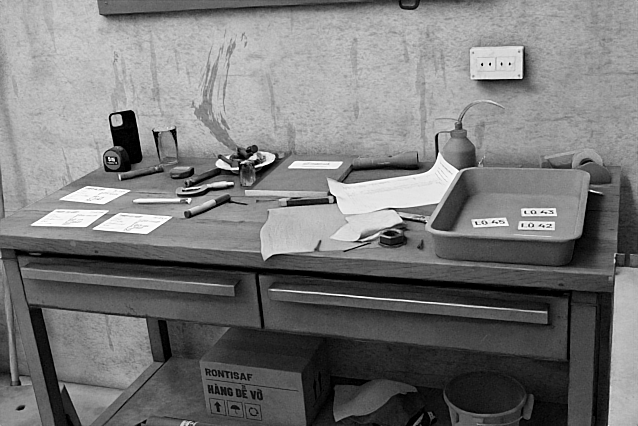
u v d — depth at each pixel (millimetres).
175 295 1782
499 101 1995
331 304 1608
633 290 1161
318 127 2190
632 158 1932
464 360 2288
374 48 2057
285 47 2141
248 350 2233
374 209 1789
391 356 2369
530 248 1441
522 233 1591
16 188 2644
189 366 2537
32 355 2012
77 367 2840
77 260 1848
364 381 2367
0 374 2980
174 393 2398
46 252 1887
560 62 1912
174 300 1788
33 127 2530
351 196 1891
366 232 1625
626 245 2012
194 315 1784
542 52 1918
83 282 1818
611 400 918
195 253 1688
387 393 2197
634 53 1849
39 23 2385
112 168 2258
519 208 1719
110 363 2777
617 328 1065
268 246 1649
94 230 1833
